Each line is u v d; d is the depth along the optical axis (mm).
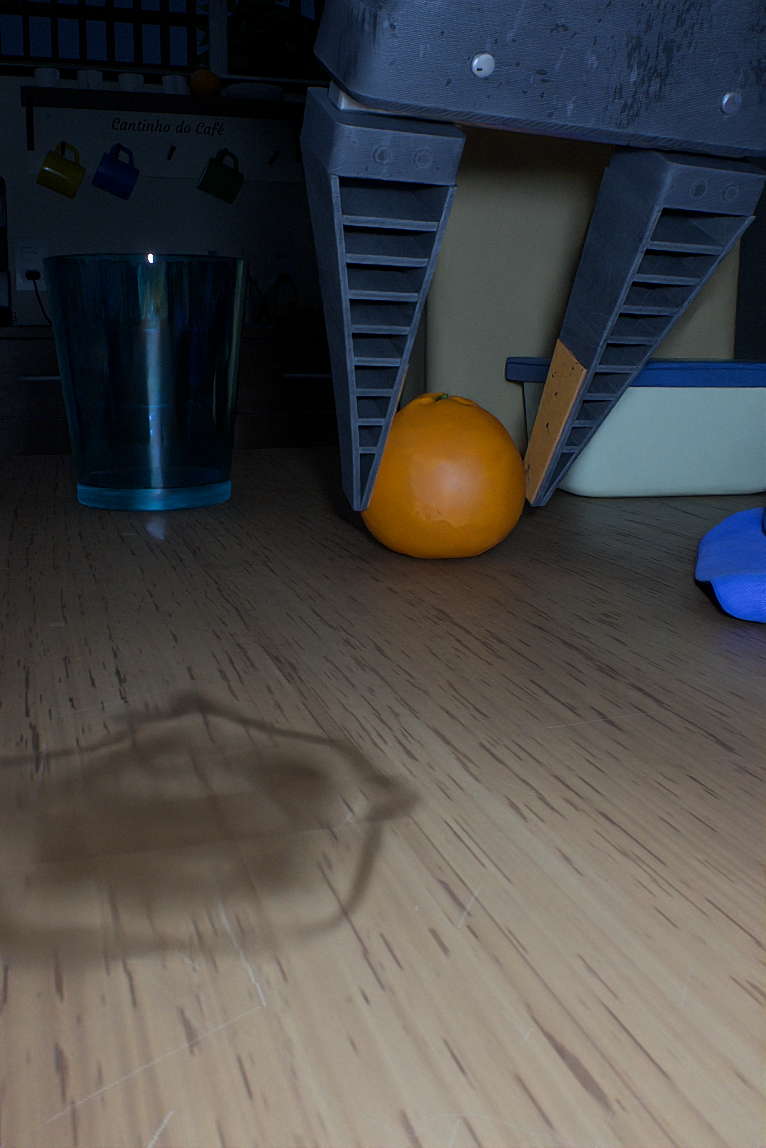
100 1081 104
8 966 124
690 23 256
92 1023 114
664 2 251
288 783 175
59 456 651
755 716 208
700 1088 104
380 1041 111
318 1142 97
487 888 143
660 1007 117
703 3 254
